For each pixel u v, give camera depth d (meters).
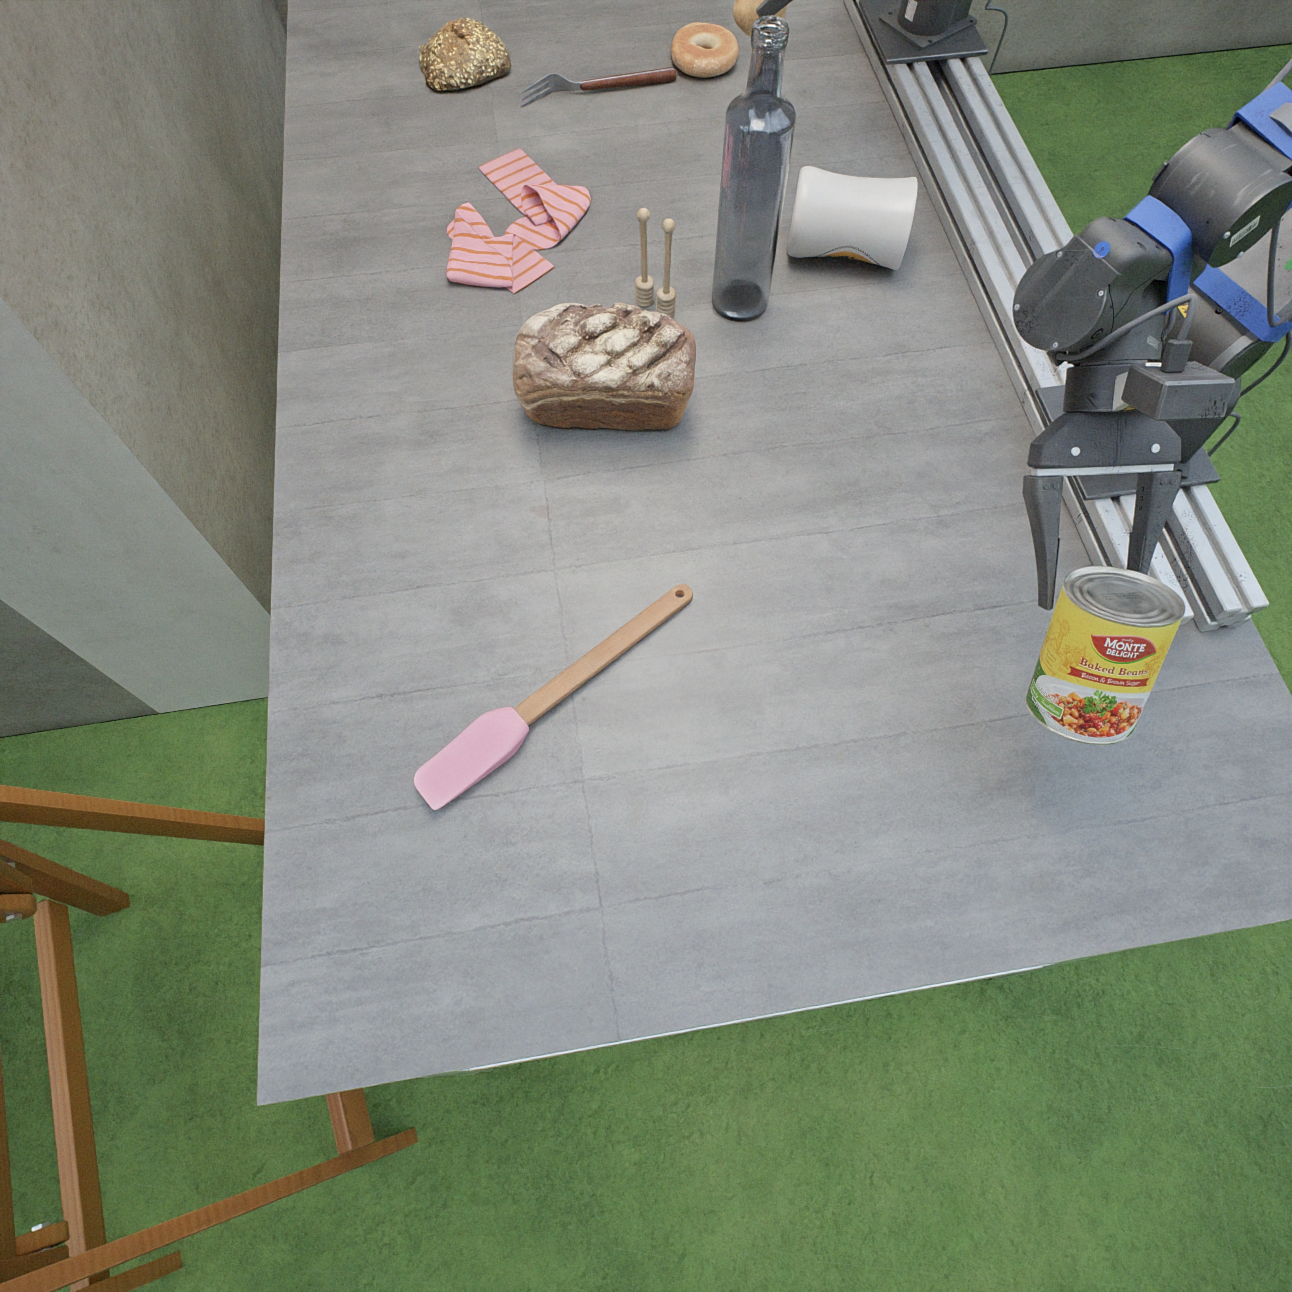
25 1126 1.272
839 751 0.715
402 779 0.703
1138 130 2.263
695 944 0.650
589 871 0.672
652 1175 1.250
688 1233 1.221
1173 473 0.597
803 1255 1.210
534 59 1.113
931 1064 1.315
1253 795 0.701
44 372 0.851
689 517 0.813
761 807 0.695
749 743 0.718
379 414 0.864
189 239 1.225
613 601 0.775
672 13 1.158
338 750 0.713
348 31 1.137
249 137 1.581
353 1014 0.627
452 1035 0.622
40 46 0.903
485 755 0.697
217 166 1.387
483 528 0.807
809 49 1.126
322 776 0.704
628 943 0.650
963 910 0.661
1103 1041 1.330
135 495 1.030
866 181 0.893
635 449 0.847
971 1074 1.309
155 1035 1.325
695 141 1.046
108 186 1.006
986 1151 1.266
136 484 1.014
